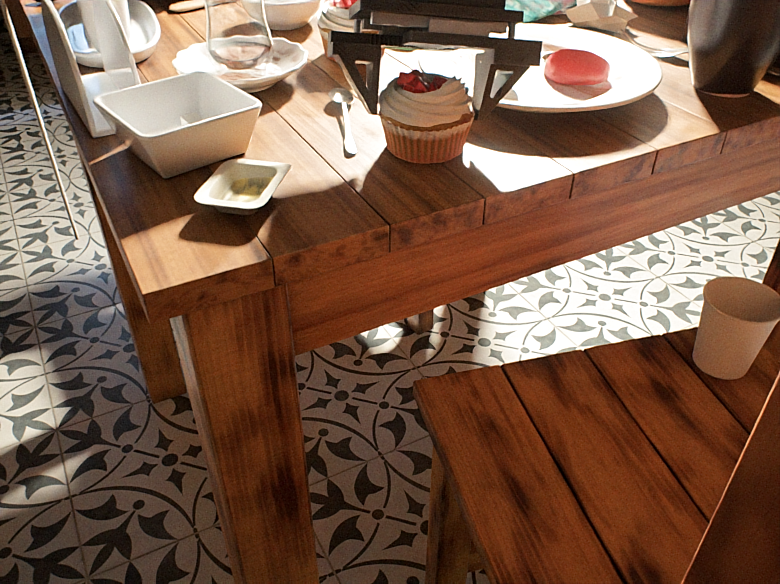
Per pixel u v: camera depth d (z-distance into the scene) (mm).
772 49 542
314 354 1446
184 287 375
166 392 1329
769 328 704
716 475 653
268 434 498
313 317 475
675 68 633
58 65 556
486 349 1460
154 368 1286
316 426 1291
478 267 527
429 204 439
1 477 1197
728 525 275
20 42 2853
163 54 657
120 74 546
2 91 2563
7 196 1956
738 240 1794
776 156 639
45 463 1221
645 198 579
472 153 496
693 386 745
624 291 1621
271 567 589
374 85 469
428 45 457
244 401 470
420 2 435
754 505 258
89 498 1164
